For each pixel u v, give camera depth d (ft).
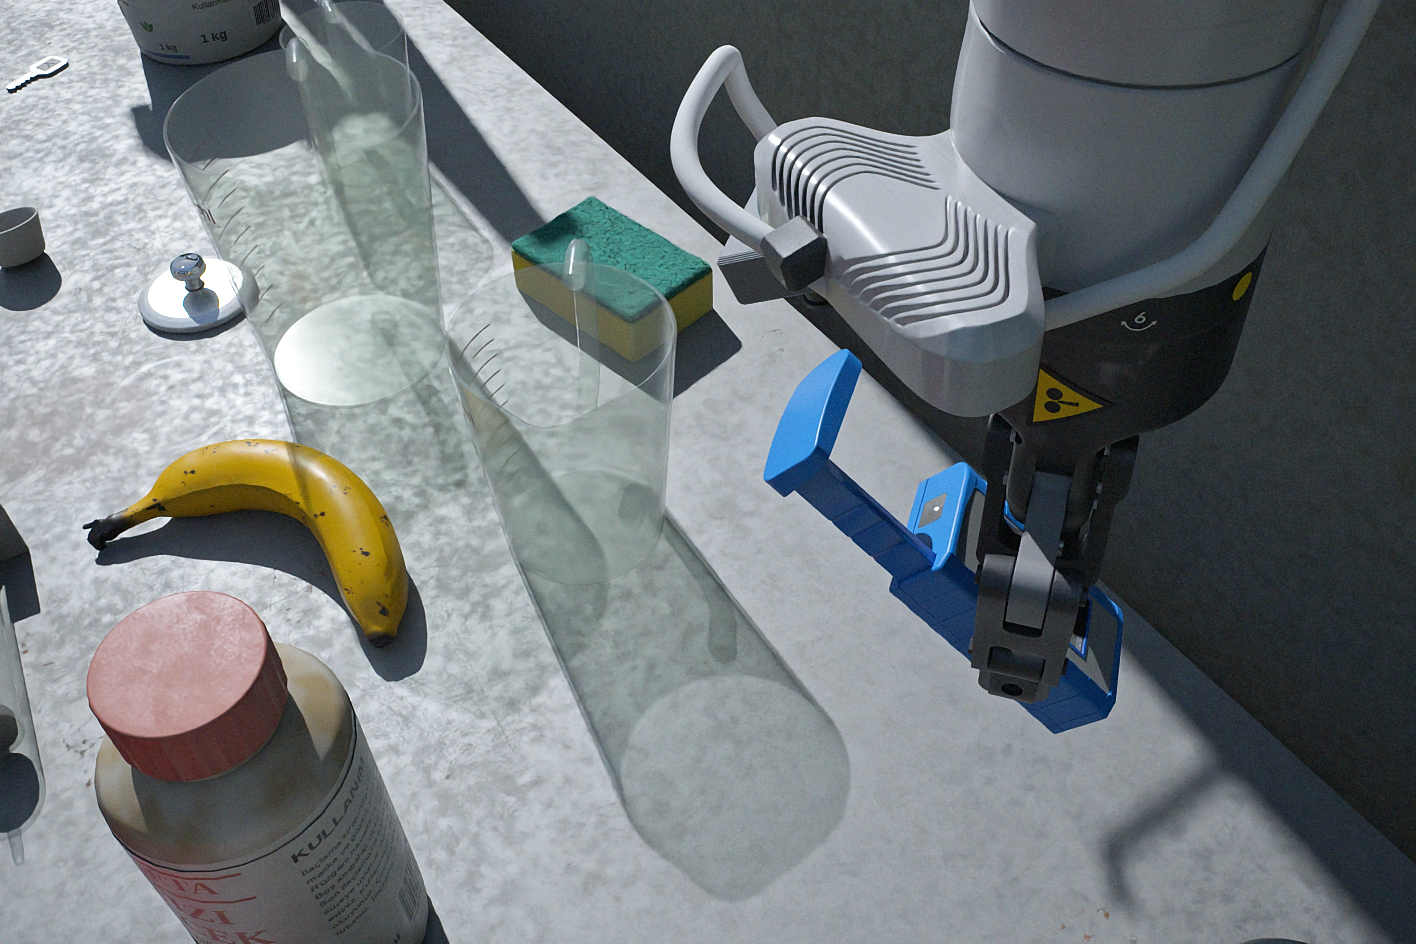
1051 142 0.803
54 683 1.759
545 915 1.520
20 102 2.885
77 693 1.747
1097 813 1.603
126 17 2.940
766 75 2.545
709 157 2.895
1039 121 0.801
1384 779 1.890
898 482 2.009
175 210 2.563
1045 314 0.791
